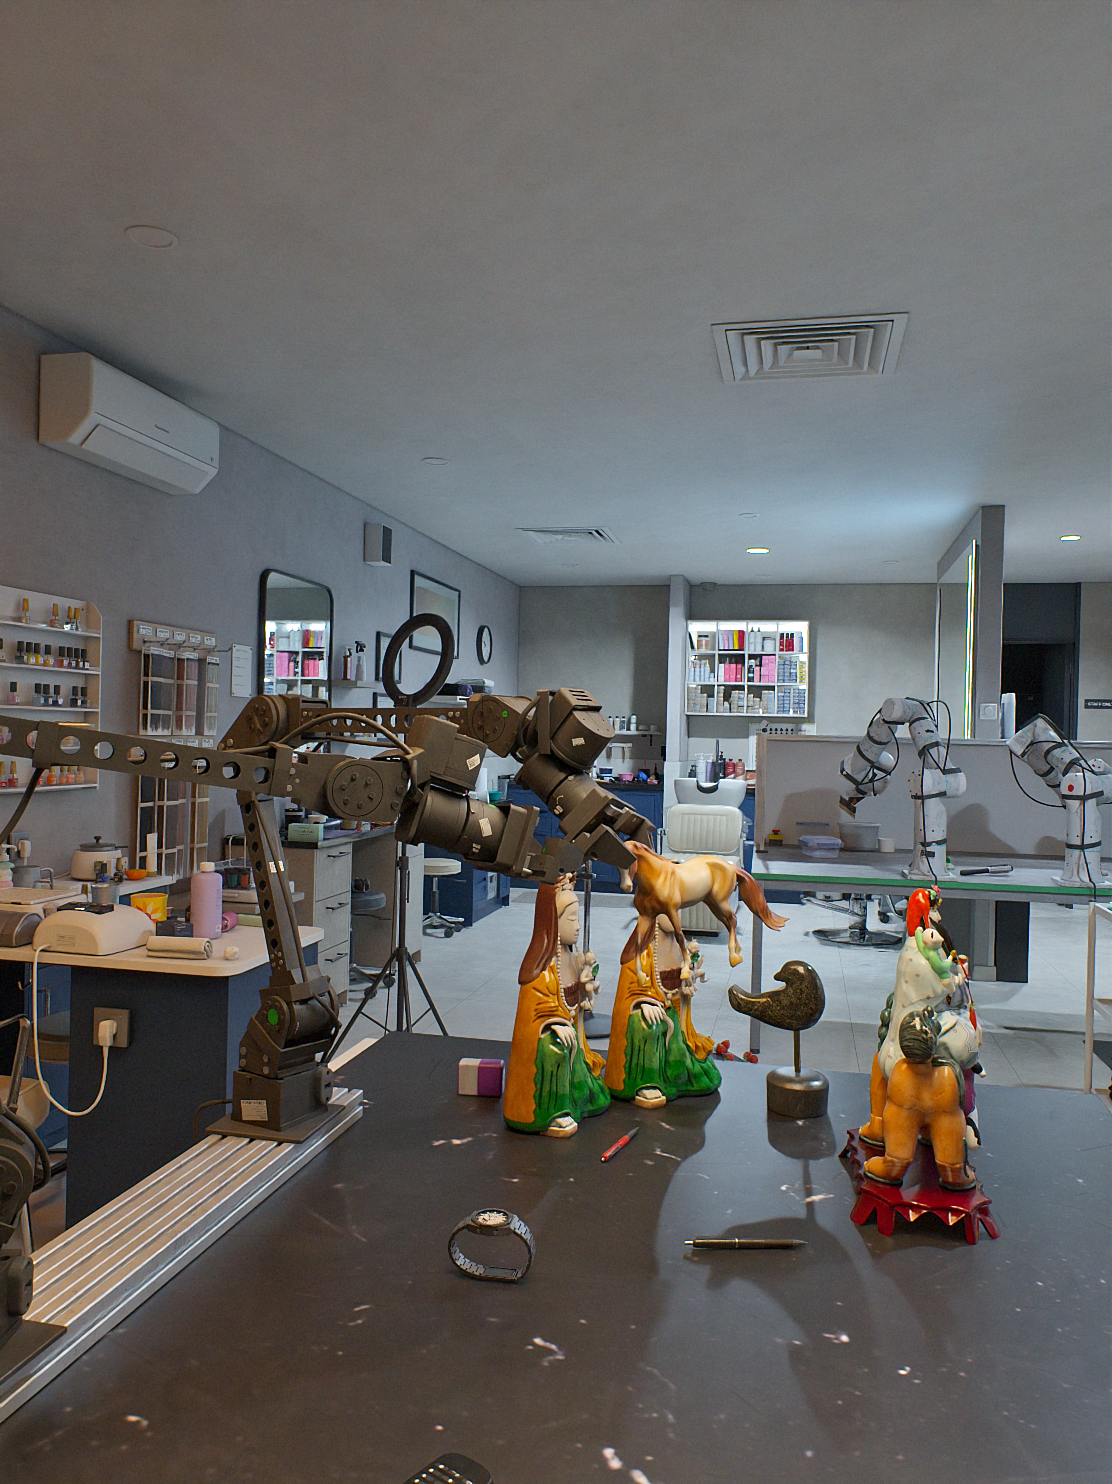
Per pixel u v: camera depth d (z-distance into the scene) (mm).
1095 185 2524
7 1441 879
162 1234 1166
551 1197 1365
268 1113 1447
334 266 3065
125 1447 875
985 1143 1584
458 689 7215
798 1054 1711
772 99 2214
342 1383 967
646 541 7287
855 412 4313
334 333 3585
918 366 3768
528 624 9634
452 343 3651
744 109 2252
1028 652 11604
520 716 1191
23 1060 2364
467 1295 1123
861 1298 1136
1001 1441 908
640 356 3734
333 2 1950
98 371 3569
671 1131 1603
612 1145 1543
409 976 5725
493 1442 891
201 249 2976
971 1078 1365
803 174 2506
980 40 2013
